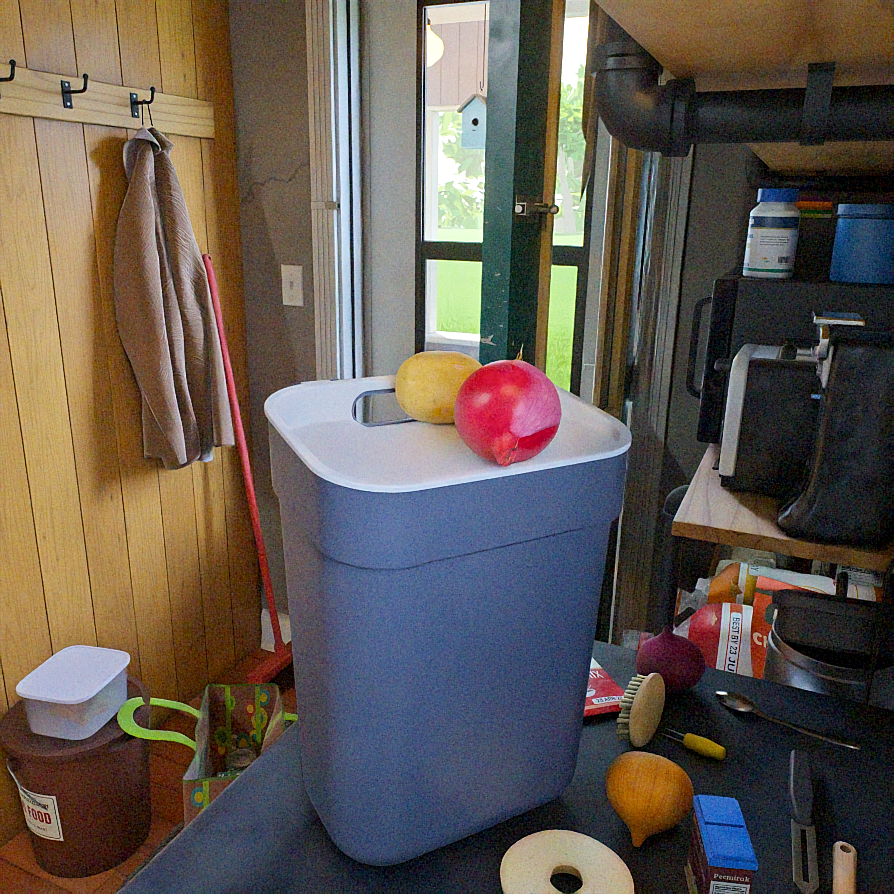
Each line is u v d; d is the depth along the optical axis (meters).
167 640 2.220
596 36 1.106
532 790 0.659
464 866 0.633
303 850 0.646
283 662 2.367
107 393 1.909
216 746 1.995
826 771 0.748
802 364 0.951
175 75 1.971
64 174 1.721
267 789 0.712
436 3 2.000
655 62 0.433
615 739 0.788
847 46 0.348
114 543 1.993
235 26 2.119
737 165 1.704
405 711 0.562
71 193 1.743
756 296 1.108
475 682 0.584
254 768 0.737
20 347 1.679
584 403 0.664
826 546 0.862
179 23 1.960
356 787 0.586
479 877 0.623
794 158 1.057
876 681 0.887
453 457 0.572
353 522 0.505
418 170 2.133
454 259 2.160
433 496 0.512
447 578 0.539
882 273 1.046
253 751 1.961
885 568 0.843
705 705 0.845
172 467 1.992
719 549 1.711
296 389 0.637
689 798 0.647
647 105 0.435
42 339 1.725
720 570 1.475
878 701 0.893
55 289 1.738
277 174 2.180
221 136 2.148
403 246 2.209
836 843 0.653
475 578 0.552
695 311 1.272
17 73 1.572
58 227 1.725
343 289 2.190
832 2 0.276
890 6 0.280
